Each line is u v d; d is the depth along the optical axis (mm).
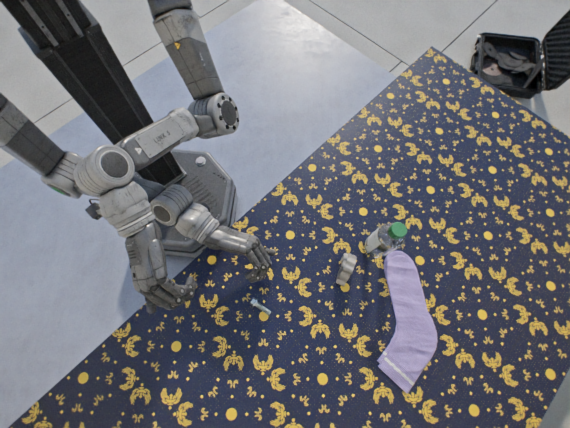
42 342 1379
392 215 774
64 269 1505
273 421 603
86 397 611
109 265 1518
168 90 1939
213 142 1799
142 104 971
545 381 638
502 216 779
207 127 619
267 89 1957
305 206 778
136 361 638
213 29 2153
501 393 628
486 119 895
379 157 837
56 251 1538
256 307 684
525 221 775
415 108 903
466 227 766
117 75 840
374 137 861
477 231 762
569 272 727
